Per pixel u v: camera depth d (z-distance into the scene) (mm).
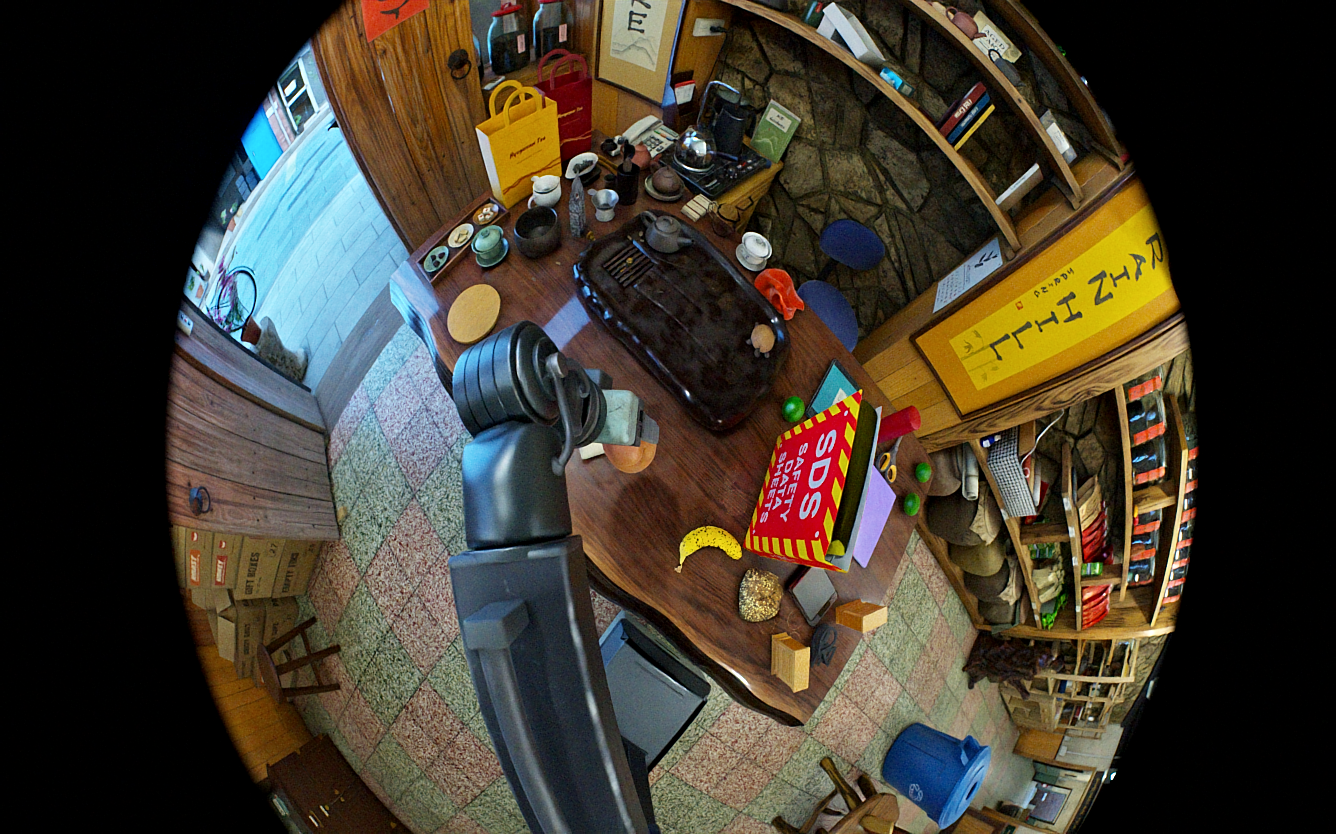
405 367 1265
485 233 621
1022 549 1023
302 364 1006
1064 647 1041
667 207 830
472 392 168
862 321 1428
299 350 986
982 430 940
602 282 693
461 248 672
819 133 881
